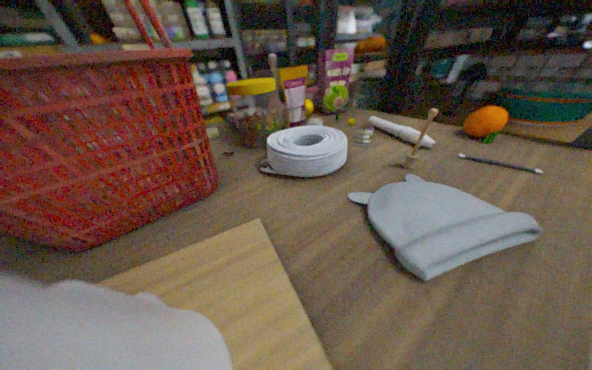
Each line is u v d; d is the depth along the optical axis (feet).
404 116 1.847
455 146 1.254
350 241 0.705
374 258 0.641
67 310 0.208
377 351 0.446
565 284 0.530
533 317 0.475
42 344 0.165
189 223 0.854
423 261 0.550
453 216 0.673
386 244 0.682
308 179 1.070
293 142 1.229
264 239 0.694
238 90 1.204
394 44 1.759
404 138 1.348
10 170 0.501
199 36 3.553
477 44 2.640
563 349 0.423
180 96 0.656
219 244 0.692
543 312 0.482
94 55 0.463
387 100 2.019
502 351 0.429
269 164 1.255
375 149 1.312
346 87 1.918
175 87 0.627
